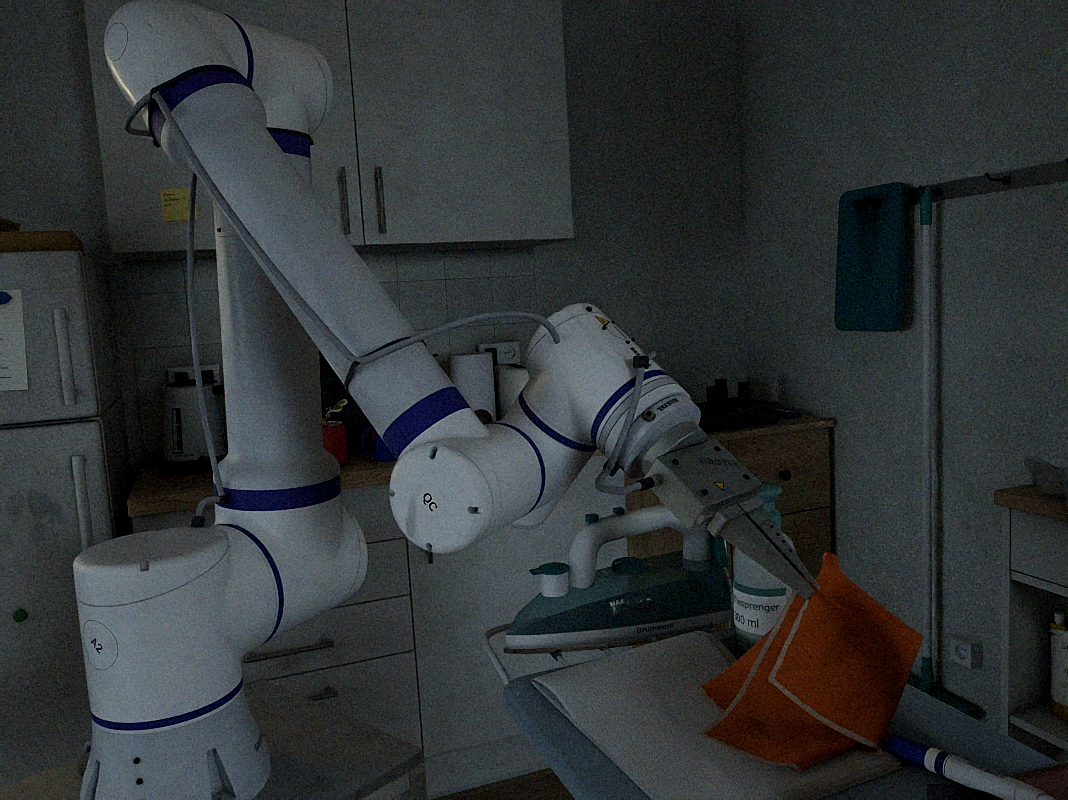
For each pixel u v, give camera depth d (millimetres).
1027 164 1974
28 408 1727
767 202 2877
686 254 2954
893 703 704
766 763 685
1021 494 1635
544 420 848
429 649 2128
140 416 2367
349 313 797
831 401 2675
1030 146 1963
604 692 814
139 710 880
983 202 2093
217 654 922
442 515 739
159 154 2035
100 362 1905
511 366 2528
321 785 958
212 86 842
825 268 2642
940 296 2242
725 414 2618
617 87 2805
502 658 2202
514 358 2708
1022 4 1947
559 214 2417
